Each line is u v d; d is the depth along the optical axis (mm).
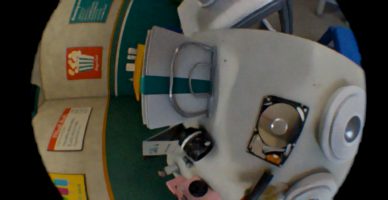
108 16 727
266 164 112
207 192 193
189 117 163
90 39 704
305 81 76
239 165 150
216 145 192
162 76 127
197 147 166
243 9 177
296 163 75
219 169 185
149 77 115
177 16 1432
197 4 302
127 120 1023
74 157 274
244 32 133
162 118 137
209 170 209
